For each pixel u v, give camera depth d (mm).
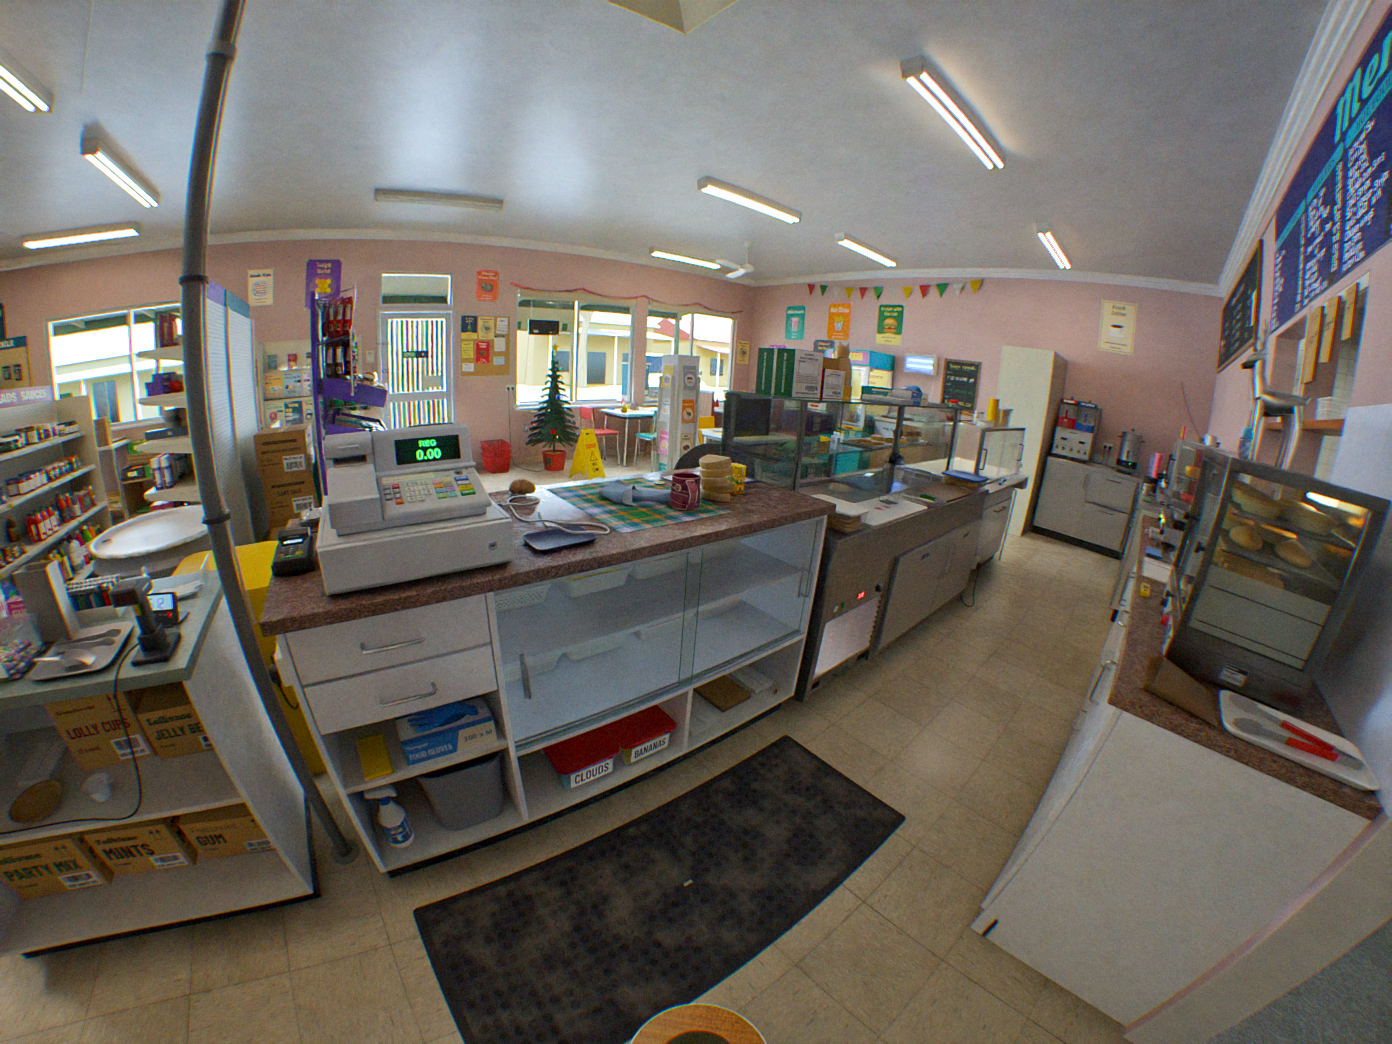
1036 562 3716
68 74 759
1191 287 2976
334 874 1009
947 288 5410
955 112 1772
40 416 1873
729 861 1245
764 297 8024
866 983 829
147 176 1845
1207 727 528
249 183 2551
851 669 2272
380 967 781
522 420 6412
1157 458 3328
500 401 6150
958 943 888
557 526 1248
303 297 4315
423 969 810
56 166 1252
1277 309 1224
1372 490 473
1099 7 799
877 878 1153
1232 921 394
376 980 743
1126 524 4041
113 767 662
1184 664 681
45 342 2508
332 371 2152
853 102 2045
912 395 2454
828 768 1627
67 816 488
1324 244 700
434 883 1073
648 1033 562
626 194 3979
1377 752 286
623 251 6337
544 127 2586
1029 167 2224
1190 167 1426
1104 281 3776
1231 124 974
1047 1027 579
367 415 5168
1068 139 1740
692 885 1161
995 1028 623
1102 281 3795
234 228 3420
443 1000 741
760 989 846
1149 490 2631
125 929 521
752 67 1848
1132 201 2092
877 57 1581
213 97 494
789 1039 707
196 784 731
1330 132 544
